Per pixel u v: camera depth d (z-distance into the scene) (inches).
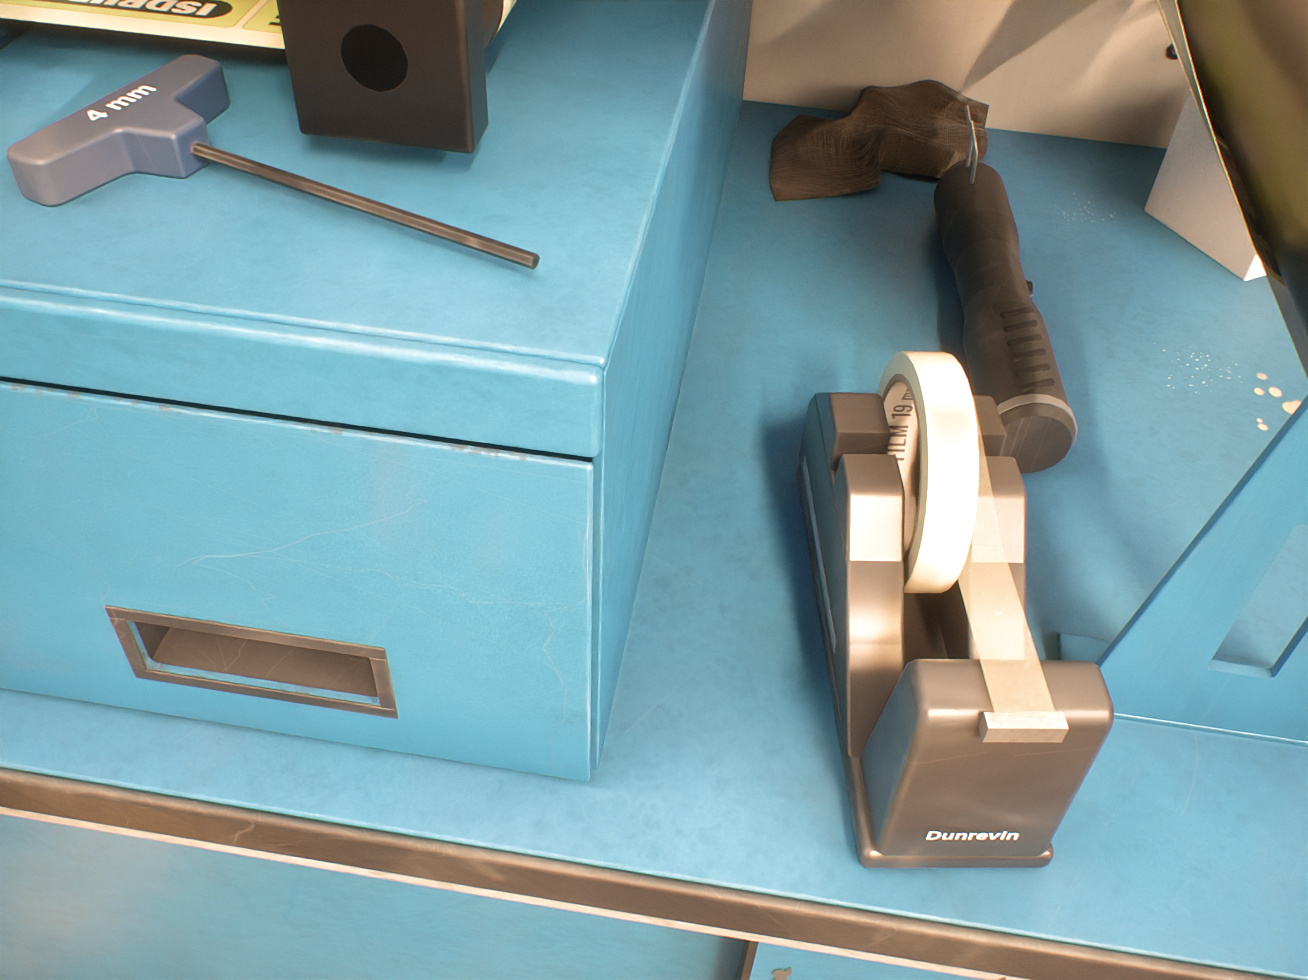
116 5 16.38
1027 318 23.74
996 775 15.00
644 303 15.03
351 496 13.74
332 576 14.86
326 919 23.26
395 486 13.50
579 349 12.26
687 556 20.97
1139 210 30.41
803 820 17.30
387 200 14.18
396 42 13.13
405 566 14.49
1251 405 24.82
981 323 24.04
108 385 13.06
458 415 12.57
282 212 13.88
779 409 24.00
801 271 27.65
